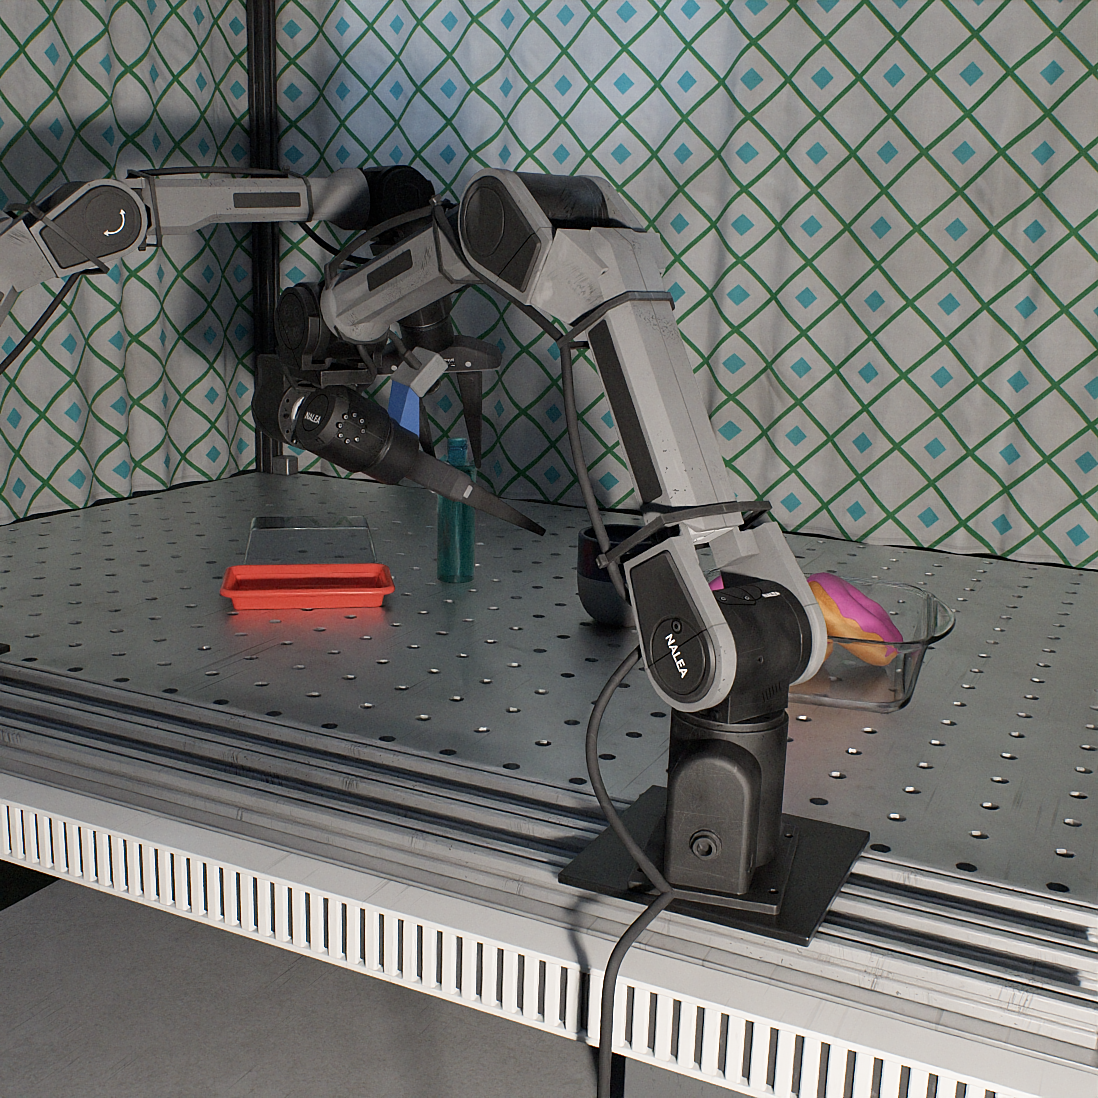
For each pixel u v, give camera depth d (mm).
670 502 689
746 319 1686
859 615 1080
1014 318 1554
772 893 673
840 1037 604
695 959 663
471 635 1205
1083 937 683
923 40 1517
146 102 1735
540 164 1772
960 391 1580
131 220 1025
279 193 1111
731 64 1632
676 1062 647
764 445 1711
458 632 1213
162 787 829
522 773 839
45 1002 1460
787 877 689
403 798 803
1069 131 1474
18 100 1560
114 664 1091
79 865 816
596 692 1060
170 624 1210
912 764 929
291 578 1352
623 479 1820
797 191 1621
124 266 1762
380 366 1020
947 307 1574
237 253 1960
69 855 815
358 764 877
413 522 1693
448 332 1257
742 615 668
